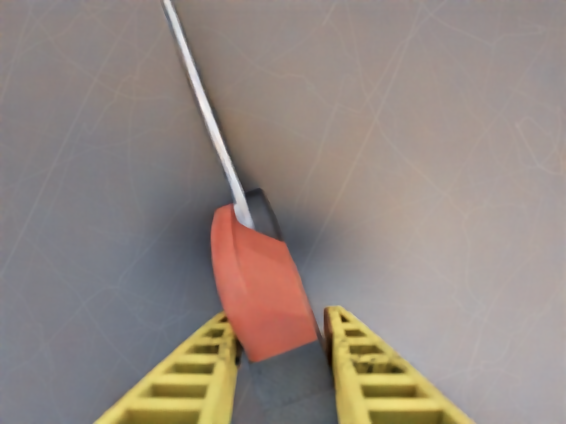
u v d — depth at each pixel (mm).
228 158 158
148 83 182
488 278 196
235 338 131
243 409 201
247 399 201
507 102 186
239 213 158
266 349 125
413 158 188
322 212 190
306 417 121
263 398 124
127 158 186
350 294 195
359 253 193
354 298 196
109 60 181
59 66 180
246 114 185
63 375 197
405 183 190
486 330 199
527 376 202
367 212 191
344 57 183
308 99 184
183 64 169
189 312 195
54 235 189
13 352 195
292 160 187
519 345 200
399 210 191
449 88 185
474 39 183
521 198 192
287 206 190
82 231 189
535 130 188
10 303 193
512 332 199
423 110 186
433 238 193
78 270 191
